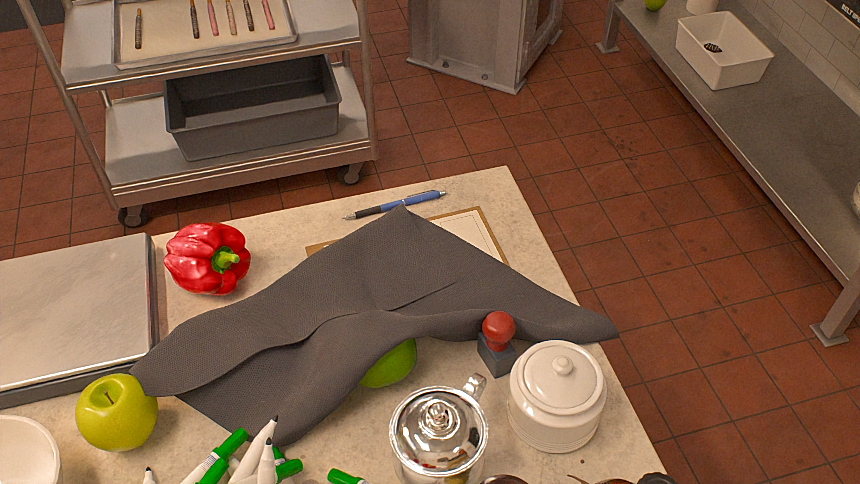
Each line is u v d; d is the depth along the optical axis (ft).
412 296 2.867
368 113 6.856
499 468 2.428
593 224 7.202
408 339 2.439
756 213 7.284
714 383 6.024
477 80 8.706
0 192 7.560
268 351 2.592
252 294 2.913
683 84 7.593
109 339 2.634
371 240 3.028
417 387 2.631
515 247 3.065
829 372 6.084
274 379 2.574
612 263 6.874
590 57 9.045
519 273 2.954
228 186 7.022
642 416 5.832
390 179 7.644
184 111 7.395
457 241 3.065
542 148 7.945
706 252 6.954
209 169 6.828
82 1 6.691
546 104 8.444
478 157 7.857
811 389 5.980
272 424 2.275
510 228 3.136
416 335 2.449
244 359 2.540
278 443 2.430
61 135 8.147
